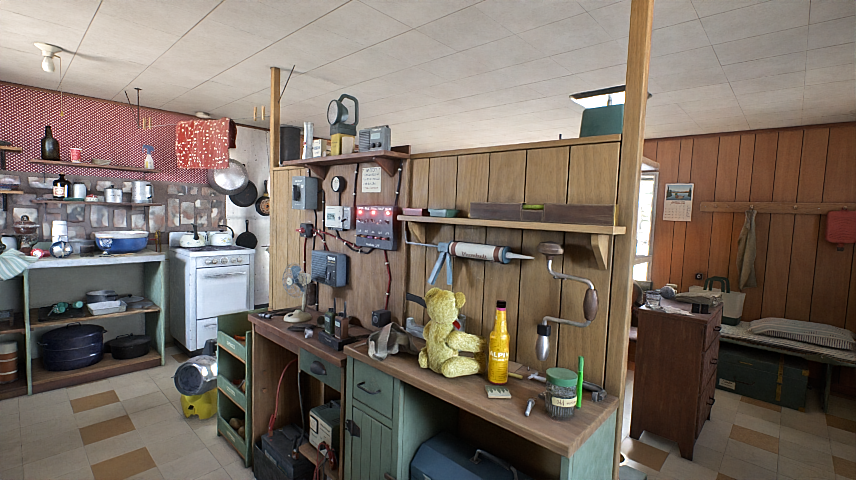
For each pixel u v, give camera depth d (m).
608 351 1.057
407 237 1.567
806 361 2.972
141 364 3.070
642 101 0.987
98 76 2.617
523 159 1.215
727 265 3.598
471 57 2.059
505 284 1.271
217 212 3.913
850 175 3.060
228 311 3.443
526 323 1.222
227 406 2.267
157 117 3.497
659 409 2.275
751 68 2.067
